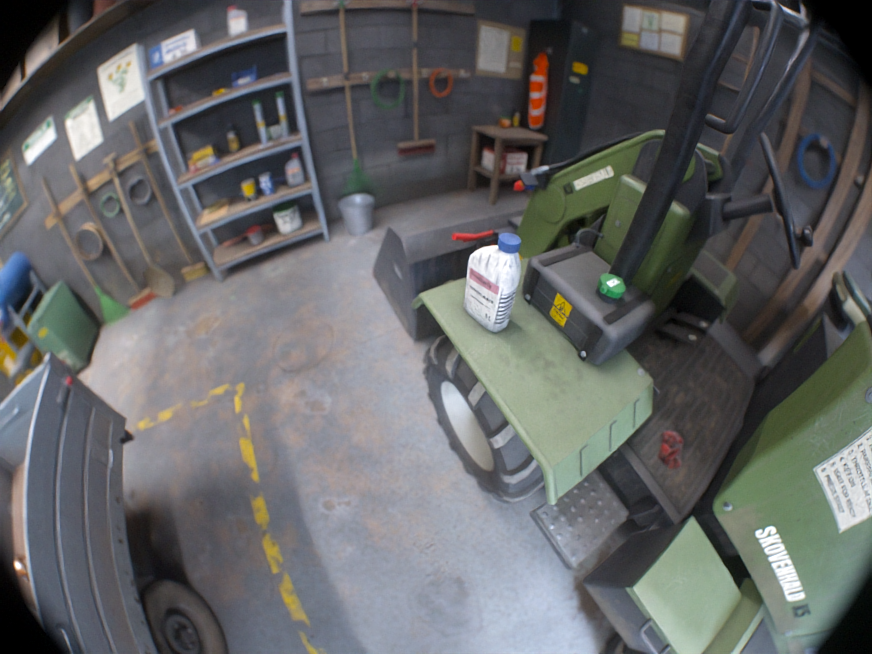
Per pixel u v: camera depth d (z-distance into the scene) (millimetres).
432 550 873
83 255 1093
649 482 577
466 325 681
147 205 1347
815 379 196
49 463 208
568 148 2353
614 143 615
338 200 2271
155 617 282
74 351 1077
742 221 1295
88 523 256
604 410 533
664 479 570
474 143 2403
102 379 1195
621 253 551
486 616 697
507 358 621
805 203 743
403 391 1319
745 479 270
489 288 588
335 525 914
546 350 635
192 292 1787
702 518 446
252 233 1793
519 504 985
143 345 1427
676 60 1086
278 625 602
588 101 2029
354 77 1560
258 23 950
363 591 752
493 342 649
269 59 1195
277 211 1813
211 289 1801
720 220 485
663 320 955
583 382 579
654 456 615
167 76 848
